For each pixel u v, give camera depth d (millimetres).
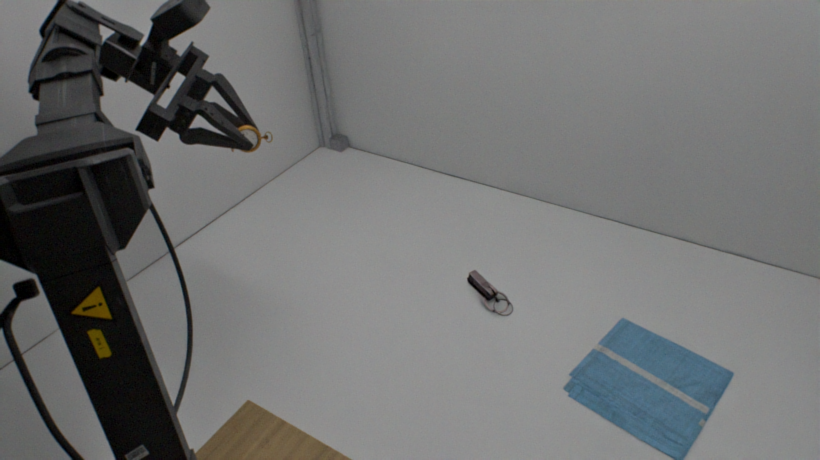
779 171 802
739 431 665
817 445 647
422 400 720
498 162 1051
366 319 835
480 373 749
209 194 1023
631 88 848
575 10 829
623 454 650
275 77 1077
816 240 827
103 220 350
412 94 1070
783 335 773
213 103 698
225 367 778
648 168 903
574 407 701
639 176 918
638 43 808
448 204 1052
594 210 999
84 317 354
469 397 720
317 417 709
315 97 1172
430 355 776
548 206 1031
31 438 705
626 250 926
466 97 1010
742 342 767
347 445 676
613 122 892
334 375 758
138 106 857
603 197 975
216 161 1015
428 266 920
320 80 1142
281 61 1078
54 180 354
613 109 880
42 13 711
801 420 672
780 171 801
